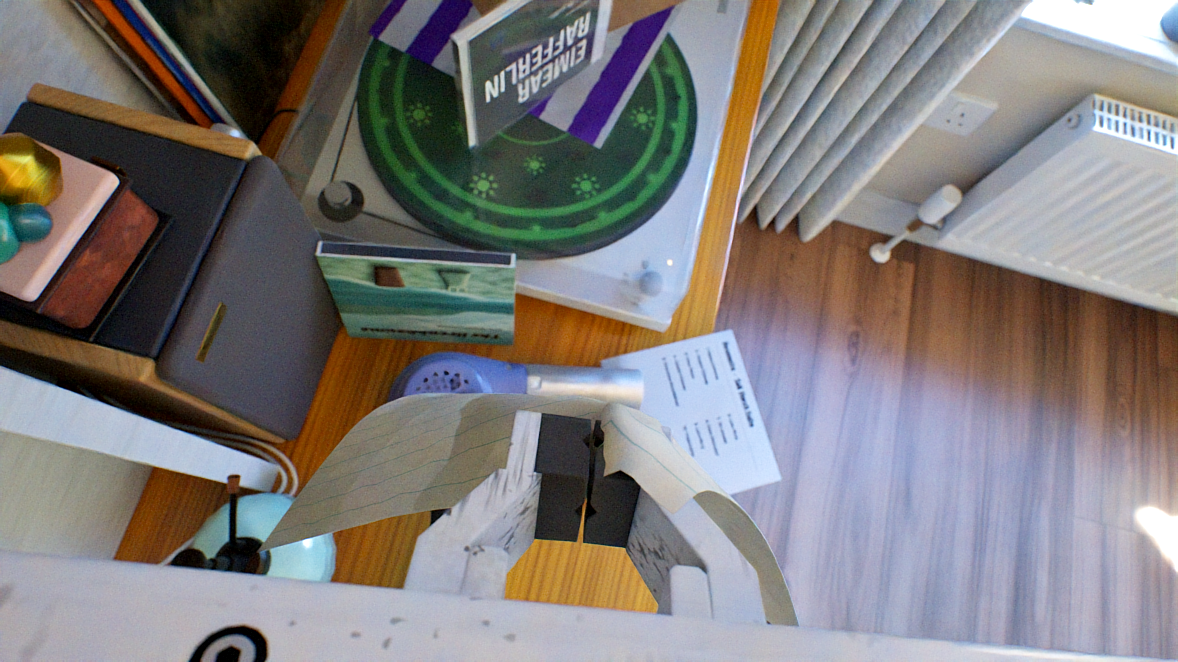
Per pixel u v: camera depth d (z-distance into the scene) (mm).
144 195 385
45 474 438
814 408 1427
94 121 394
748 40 756
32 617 80
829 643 92
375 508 174
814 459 1395
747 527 175
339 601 88
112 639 79
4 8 436
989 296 1552
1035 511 1417
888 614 1323
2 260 300
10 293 306
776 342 1460
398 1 585
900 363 1479
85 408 313
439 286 536
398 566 560
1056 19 956
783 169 1382
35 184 299
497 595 99
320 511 192
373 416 236
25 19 453
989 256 1395
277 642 82
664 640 89
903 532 1372
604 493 124
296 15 662
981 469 1430
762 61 749
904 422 1441
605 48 595
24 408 276
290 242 459
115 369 356
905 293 1529
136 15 496
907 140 1286
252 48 610
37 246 311
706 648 89
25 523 432
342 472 205
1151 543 1426
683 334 647
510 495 115
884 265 1544
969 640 1326
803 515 1359
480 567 103
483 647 85
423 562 102
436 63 571
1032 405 1486
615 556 582
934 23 935
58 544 468
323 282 536
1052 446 1463
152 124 397
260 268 427
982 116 1172
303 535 186
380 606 88
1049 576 1381
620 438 127
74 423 308
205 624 82
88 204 320
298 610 86
